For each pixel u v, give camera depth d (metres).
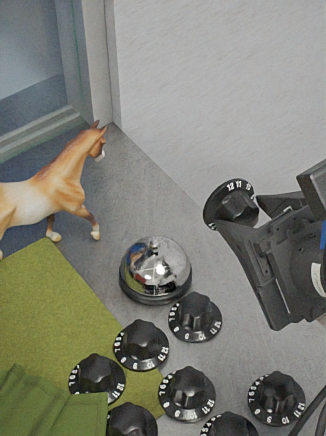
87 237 1.047
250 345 0.945
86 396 0.889
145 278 0.959
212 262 1.020
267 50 1.259
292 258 0.771
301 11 1.250
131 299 0.986
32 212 0.934
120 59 1.084
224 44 1.191
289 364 0.929
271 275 0.789
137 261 0.967
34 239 1.046
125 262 0.977
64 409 0.889
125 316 0.971
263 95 1.325
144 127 1.198
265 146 1.421
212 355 0.937
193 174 1.344
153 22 1.078
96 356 0.894
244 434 0.841
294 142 1.469
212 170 1.369
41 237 1.048
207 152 1.329
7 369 0.923
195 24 1.128
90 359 0.891
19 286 0.995
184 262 0.976
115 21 1.038
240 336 0.952
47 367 0.924
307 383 0.913
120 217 1.068
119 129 1.171
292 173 1.532
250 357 0.935
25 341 0.946
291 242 0.773
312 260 0.746
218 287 0.996
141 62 1.111
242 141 1.369
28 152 1.144
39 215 0.942
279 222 0.773
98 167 1.124
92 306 0.976
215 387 0.911
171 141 1.256
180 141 1.269
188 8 1.101
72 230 1.055
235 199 0.837
